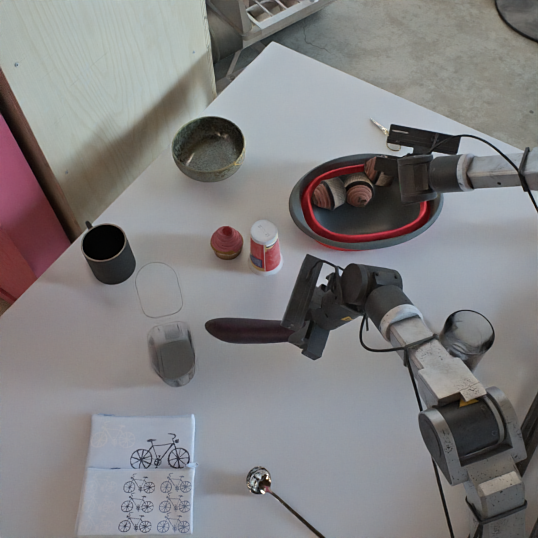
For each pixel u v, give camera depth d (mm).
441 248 1249
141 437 1059
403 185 1009
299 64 1535
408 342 767
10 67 1106
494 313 1172
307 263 976
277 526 990
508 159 878
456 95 2494
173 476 1016
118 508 996
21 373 1135
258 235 1146
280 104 1467
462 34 2680
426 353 747
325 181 1258
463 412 680
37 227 1440
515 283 1204
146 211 1316
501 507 662
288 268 1235
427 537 976
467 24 2712
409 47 2647
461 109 2454
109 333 1172
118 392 1112
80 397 1109
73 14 1170
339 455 1045
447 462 666
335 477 1026
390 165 1148
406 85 2531
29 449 1064
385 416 1077
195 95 1665
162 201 1329
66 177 1379
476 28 2698
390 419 1074
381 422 1071
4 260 1612
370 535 980
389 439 1056
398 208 1299
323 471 1032
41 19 1113
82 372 1133
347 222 1284
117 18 1274
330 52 2644
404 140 1099
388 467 1032
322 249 1256
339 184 1252
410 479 1022
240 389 1109
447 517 741
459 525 984
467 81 2533
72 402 1105
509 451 677
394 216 1288
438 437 669
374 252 1249
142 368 1134
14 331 1180
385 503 1003
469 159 941
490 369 1115
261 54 1558
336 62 2611
